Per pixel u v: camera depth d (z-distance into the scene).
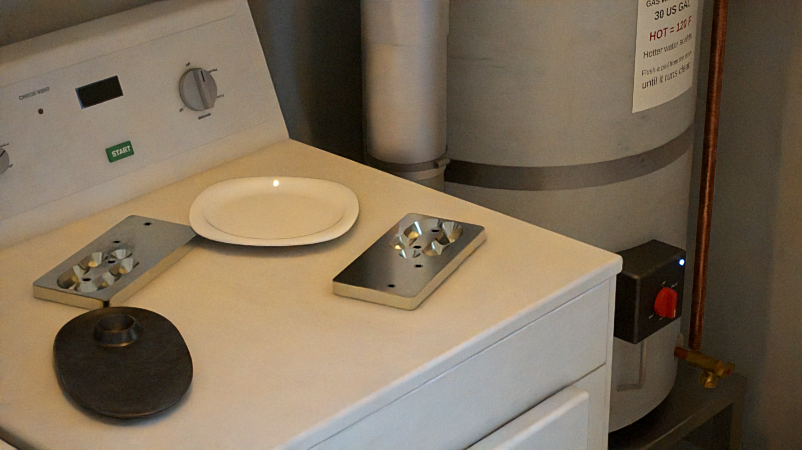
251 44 2.203
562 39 2.228
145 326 1.742
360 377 1.657
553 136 2.286
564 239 1.941
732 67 2.682
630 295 2.340
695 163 2.792
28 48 2.002
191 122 2.125
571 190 2.324
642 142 2.340
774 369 2.818
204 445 1.546
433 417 1.718
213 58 2.157
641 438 2.585
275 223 1.968
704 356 2.570
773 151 2.680
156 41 2.098
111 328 1.738
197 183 2.097
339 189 2.032
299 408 1.604
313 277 1.857
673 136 2.390
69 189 1.994
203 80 2.115
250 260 1.897
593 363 1.926
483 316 1.771
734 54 2.671
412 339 1.726
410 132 2.137
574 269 1.870
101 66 2.039
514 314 1.776
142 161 2.069
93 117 2.025
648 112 2.327
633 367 2.498
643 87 2.301
